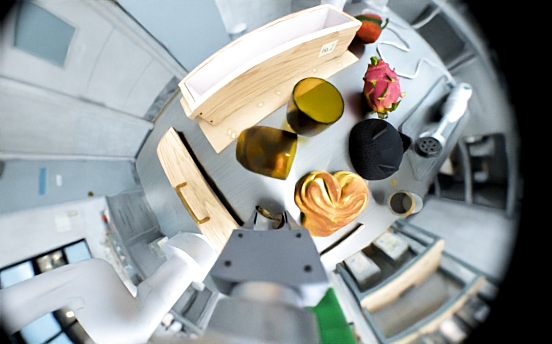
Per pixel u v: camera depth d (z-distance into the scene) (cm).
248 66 11.5
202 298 100.3
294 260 6.9
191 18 34.1
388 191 12.3
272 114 19.3
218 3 38.6
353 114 14.2
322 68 14.5
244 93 16.6
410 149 8.7
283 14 60.9
